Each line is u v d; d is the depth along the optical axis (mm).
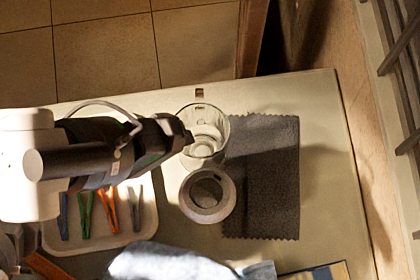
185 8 1928
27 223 856
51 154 634
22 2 1935
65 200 958
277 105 1010
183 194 848
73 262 946
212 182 861
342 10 941
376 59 849
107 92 1859
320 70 1026
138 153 774
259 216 960
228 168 981
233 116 1003
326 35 1065
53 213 678
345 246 953
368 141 908
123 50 1893
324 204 970
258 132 993
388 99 834
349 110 990
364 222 963
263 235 953
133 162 778
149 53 1890
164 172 982
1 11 1927
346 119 1016
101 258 948
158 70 1878
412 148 792
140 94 1014
